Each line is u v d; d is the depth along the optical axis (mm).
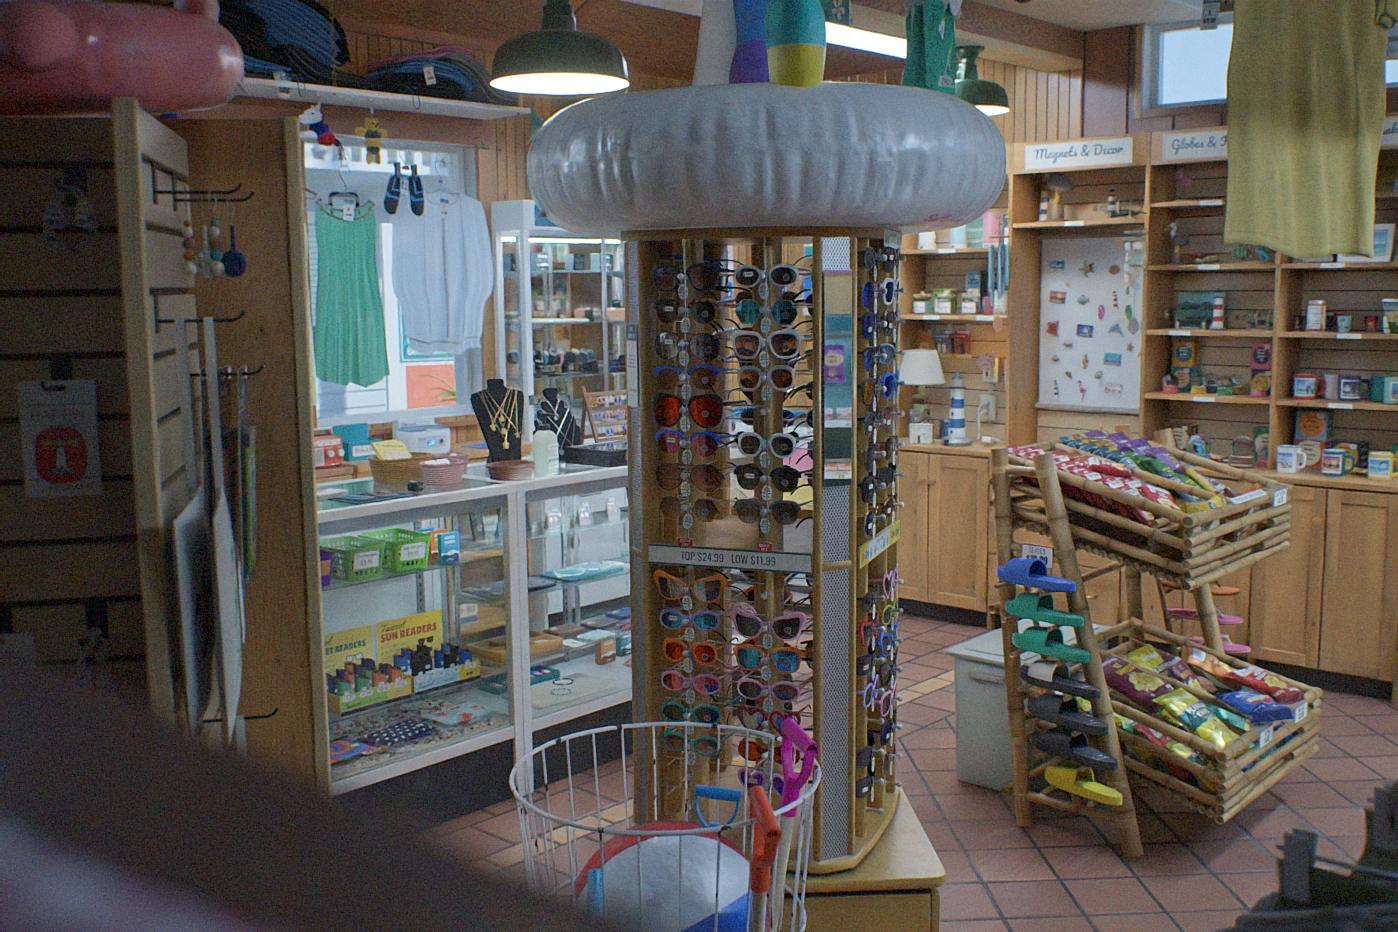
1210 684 5193
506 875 158
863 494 2598
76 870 152
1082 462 3897
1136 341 5828
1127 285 5828
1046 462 3691
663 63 6636
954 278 6412
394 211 5382
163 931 133
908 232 2881
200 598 1621
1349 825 3835
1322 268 5299
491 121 5944
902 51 5653
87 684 236
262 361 1958
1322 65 2587
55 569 1677
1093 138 5607
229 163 1914
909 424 6249
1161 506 3542
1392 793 1044
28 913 136
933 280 6491
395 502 3707
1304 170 2598
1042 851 3695
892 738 2882
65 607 1685
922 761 4402
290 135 1924
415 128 5628
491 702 4334
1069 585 3539
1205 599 4230
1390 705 4907
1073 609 3677
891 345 2744
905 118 2321
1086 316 5970
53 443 1622
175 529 1536
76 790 186
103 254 1644
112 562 1691
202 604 1630
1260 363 5424
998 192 2592
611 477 4310
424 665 4016
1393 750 4437
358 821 175
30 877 145
